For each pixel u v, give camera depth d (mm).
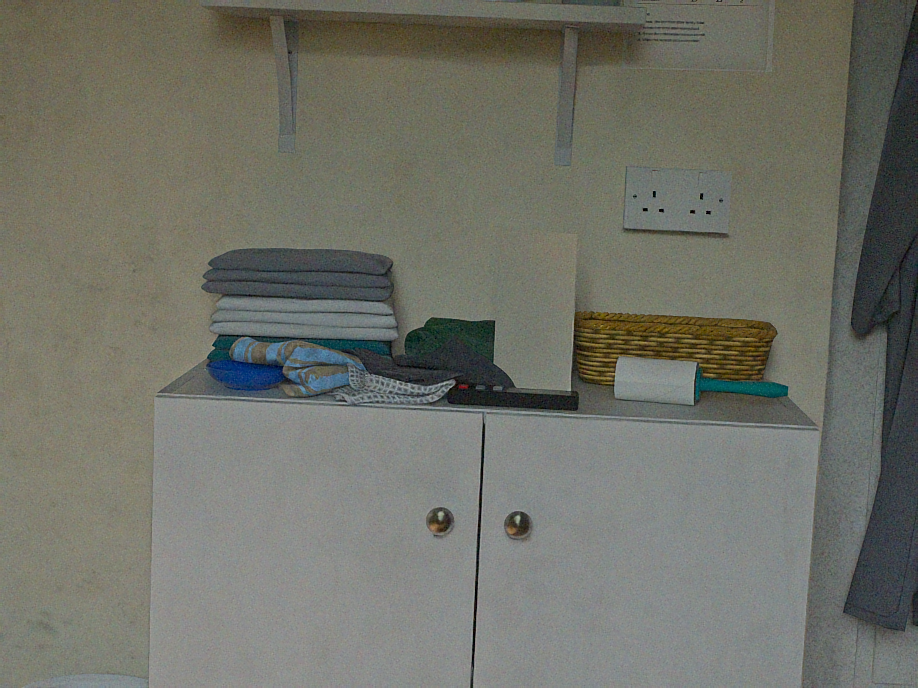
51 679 2407
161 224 2397
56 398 2436
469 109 2358
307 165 2377
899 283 2433
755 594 1999
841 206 2525
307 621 2027
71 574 2468
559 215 2371
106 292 2413
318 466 2002
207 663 2039
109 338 2421
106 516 2455
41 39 2371
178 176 2387
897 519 2419
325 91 2363
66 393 2434
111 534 2458
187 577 2027
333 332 2178
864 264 2450
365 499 2005
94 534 2459
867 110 2505
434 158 2368
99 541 2460
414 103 2360
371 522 2008
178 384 2090
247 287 2173
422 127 2364
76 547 2463
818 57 2328
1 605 2479
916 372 2412
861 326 2451
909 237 2385
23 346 2428
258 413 1997
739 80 2336
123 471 2445
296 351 2046
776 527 1987
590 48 2340
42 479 2452
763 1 2320
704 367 2216
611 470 1987
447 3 2144
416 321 2399
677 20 2329
